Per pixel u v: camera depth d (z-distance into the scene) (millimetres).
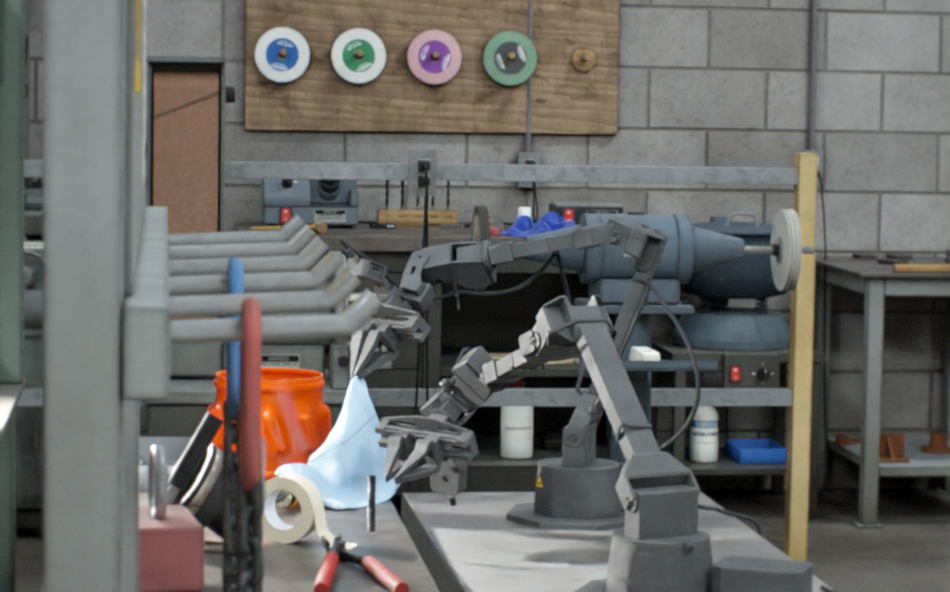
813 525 7867
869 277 7781
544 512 3703
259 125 8212
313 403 3829
